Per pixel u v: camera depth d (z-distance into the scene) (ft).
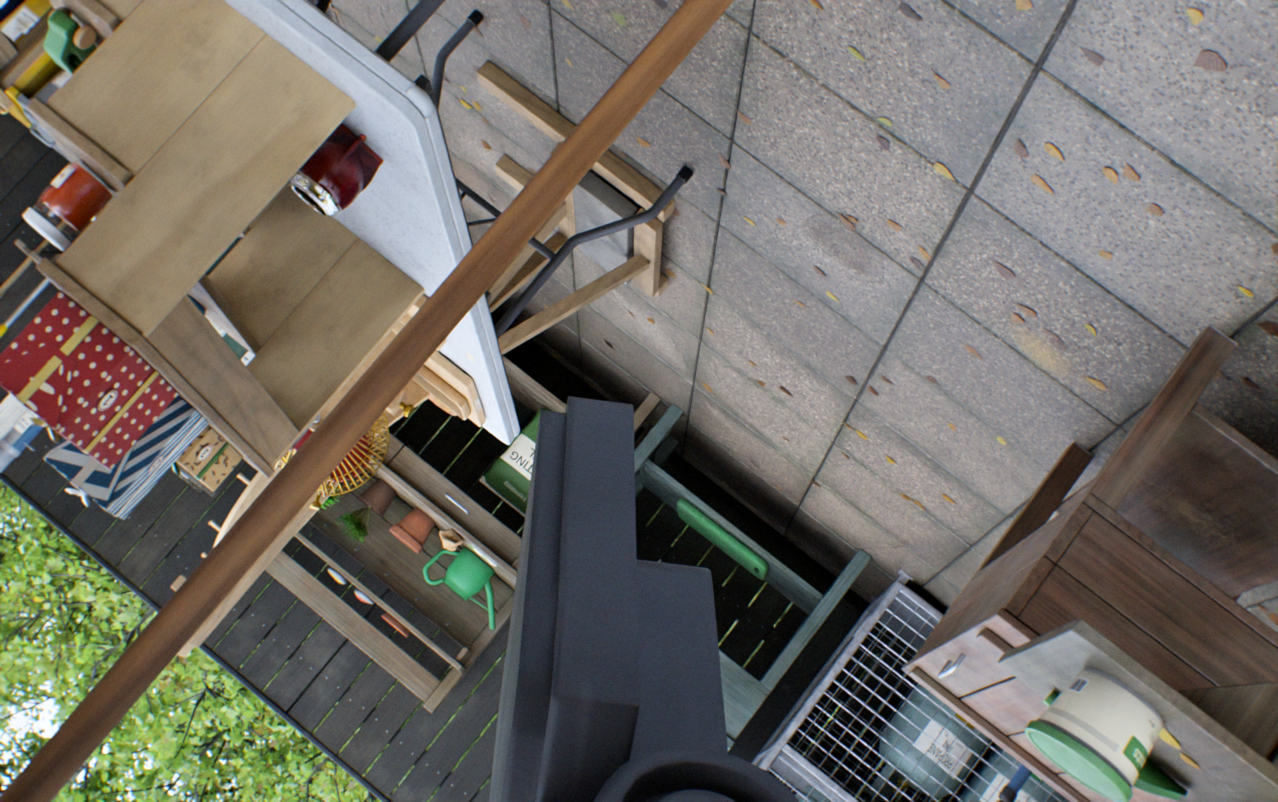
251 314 9.504
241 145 7.027
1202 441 9.174
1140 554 8.713
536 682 0.319
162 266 6.884
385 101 6.775
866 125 9.895
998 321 10.958
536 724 0.317
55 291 21.698
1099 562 8.698
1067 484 11.706
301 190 7.610
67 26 7.315
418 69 15.178
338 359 9.446
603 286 14.203
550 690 0.319
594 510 0.369
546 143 14.386
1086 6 7.423
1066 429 11.705
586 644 0.324
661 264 15.030
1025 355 11.119
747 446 18.497
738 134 11.334
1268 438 9.700
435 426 21.332
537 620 0.336
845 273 12.117
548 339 20.966
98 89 7.080
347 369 9.432
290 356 9.445
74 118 7.044
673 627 0.380
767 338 14.701
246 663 20.525
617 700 0.310
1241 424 9.788
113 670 5.405
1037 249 9.715
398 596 20.772
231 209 6.953
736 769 0.311
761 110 10.747
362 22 15.134
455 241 8.215
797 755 17.774
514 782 0.323
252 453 8.843
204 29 7.160
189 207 6.952
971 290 10.841
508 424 11.959
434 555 20.578
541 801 0.320
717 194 12.568
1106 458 11.643
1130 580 8.677
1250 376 9.226
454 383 11.160
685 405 18.888
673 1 10.290
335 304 9.529
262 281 9.555
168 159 7.005
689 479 21.222
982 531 15.104
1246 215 7.944
